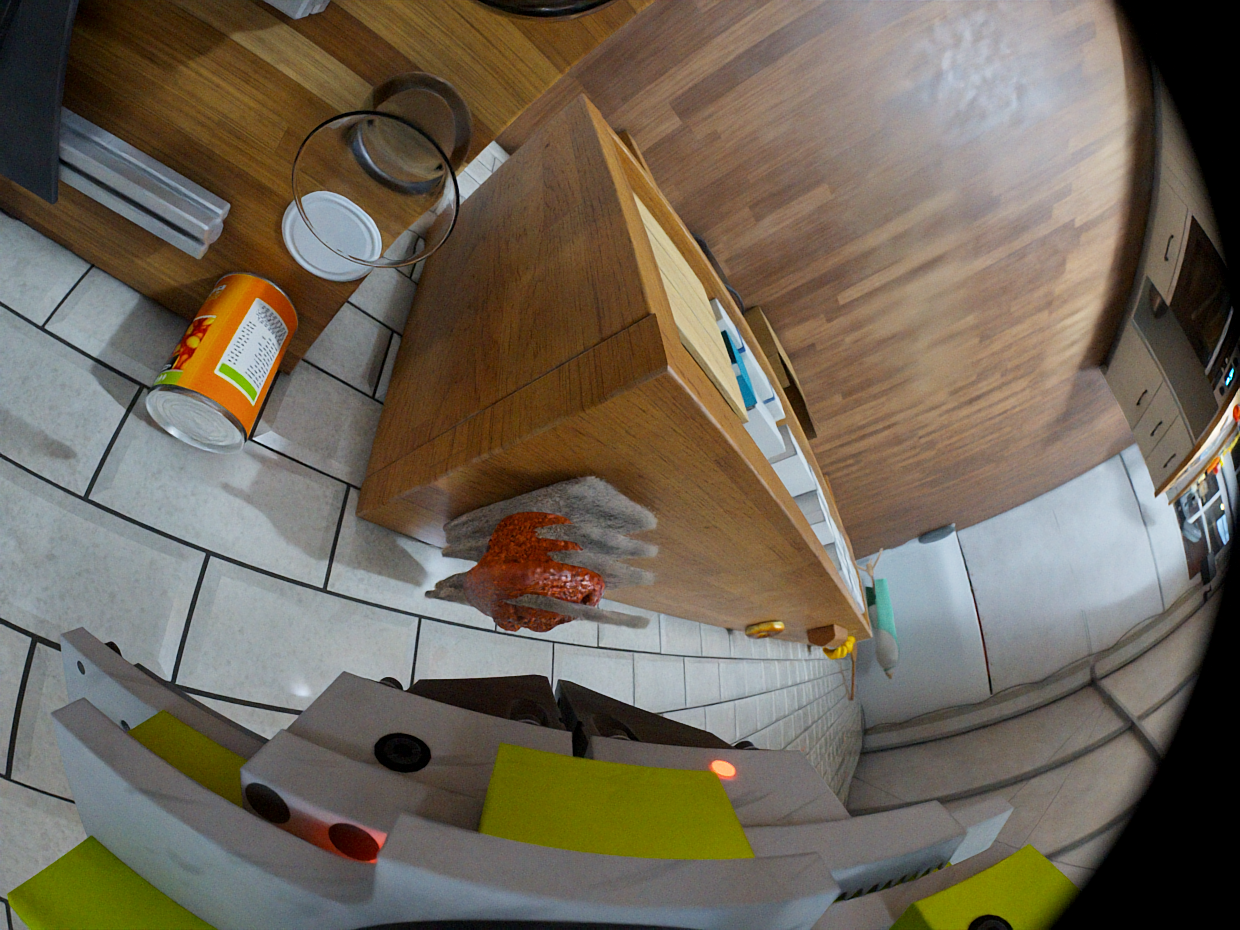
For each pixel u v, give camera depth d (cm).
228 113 17.8
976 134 63.0
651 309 20.6
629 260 23.4
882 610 320.4
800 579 49.2
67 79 13.9
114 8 11.5
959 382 144.5
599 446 23.9
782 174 93.8
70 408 22.6
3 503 17.3
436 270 51.2
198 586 26.0
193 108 17.3
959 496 247.1
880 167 83.3
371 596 35.4
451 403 32.0
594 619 21.8
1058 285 85.1
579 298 25.5
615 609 59.6
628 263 23.4
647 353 19.4
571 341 24.3
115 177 17.3
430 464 30.4
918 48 53.6
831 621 91.5
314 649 29.8
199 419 23.9
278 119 18.4
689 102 84.0
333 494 36.5
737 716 78.8
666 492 28.2
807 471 90.9
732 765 5.3
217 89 16.6
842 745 186.4
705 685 72.0
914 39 52.4
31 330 21.5
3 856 7.2
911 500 254.1
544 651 46.7
